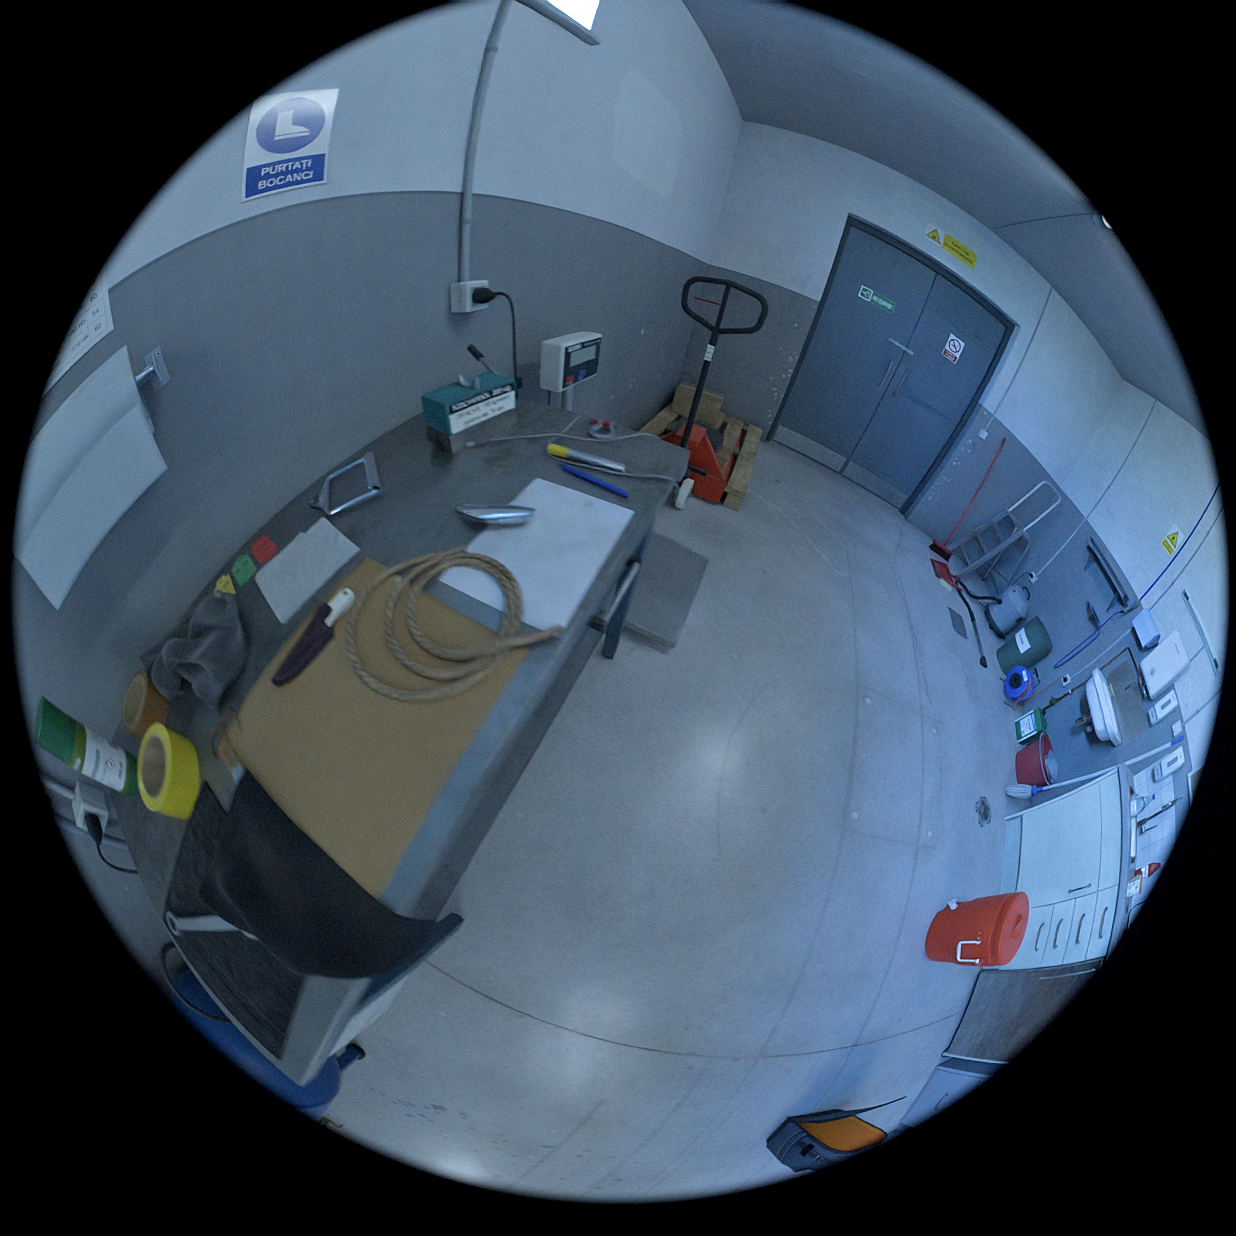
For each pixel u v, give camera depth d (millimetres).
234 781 172
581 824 914
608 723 1136
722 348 2298
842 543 2016
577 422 665
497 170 339
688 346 2400
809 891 794
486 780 281
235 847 127
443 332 571
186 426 174
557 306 857
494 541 430
